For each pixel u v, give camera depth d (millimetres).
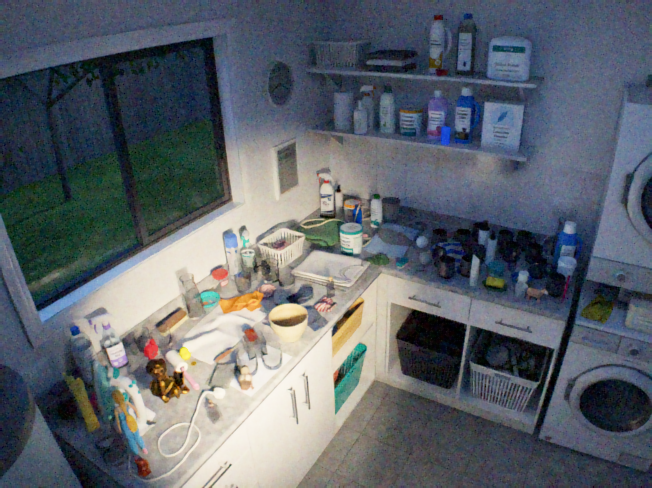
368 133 2651
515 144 2280
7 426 1031
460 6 2285
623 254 1882
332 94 2892
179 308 2176
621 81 2049
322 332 2009
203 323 2077
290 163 2717
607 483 2179
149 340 1853
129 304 1937
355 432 2605
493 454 2415
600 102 2140
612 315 2074
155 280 2039
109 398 1527
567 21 2062
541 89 2261
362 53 2515
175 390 1643
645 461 2161
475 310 2278
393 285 2476
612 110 2126
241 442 1664
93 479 1547
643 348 1938
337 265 2403
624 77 2035
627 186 1738
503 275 2332
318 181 3067
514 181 2537
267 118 2470
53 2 1365
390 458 2439
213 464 1538
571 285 2223
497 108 2245
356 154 2989
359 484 2306
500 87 2363
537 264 2241
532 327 2152
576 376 2181
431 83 2545
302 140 2802
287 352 1898
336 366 2298
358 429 2623
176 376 1685
